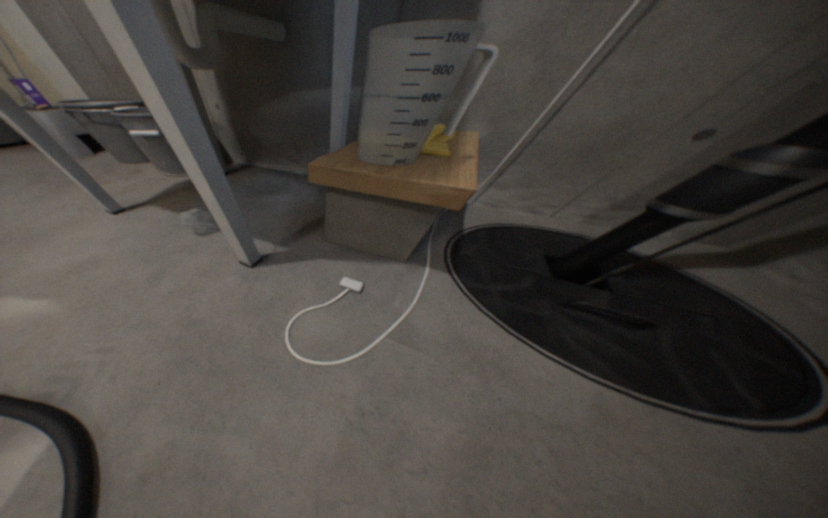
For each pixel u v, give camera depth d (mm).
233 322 319
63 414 224
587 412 233
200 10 354
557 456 205
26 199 649
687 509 180
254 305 343
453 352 284
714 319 326
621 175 449
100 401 240
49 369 267
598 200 498
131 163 925
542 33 360
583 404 239
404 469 198
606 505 182
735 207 247
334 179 298
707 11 291
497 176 550
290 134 720
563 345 294
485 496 185
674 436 217
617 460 203
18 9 820
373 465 200
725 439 215
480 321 321
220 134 860
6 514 177
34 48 953
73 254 443
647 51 332
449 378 259
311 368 268
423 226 335
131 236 495
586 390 249
